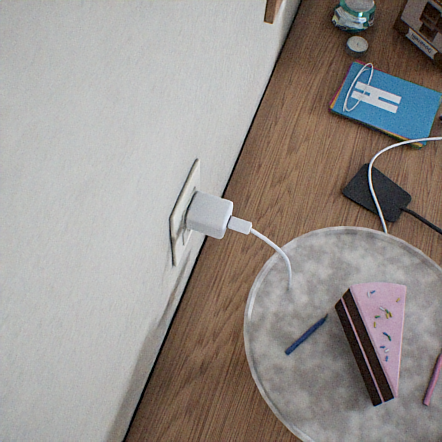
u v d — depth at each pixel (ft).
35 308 0.760
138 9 0.773
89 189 0.815
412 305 1.916
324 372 1.788
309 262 1.983
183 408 2.021
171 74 1.043
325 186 2.530
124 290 1.242
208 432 1.983
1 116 0.522
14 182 0.587
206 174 1.857
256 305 1.894
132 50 0.802
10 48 0.500
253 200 2.477
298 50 2.959
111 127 0.821
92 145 0.770
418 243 2.401
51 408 0.988
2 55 0.491
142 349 1.744
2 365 0.714
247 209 2.453
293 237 2.392
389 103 2.758
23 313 0.725
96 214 0.883
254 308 1.888
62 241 0.777
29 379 0.829
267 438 1.980
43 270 0.744
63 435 1.133
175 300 2.123
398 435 1.701
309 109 2.756
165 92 1.043
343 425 1.709
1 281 0.633
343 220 2.444
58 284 0.818
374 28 3.067
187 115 1.289
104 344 1.224
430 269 1.988
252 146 2.628
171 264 1.757
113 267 1.087
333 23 3.074
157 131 1.078
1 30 0.478
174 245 1.630
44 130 0.616
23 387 0.815
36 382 0.864
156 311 1.769
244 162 2.579
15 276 0.665
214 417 2.009
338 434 1.695
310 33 3.027
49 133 0.630
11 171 0.574
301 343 1.833
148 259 1.387
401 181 2.560
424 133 2.671
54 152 0.659
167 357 2.111
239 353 2.130
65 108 0.649
